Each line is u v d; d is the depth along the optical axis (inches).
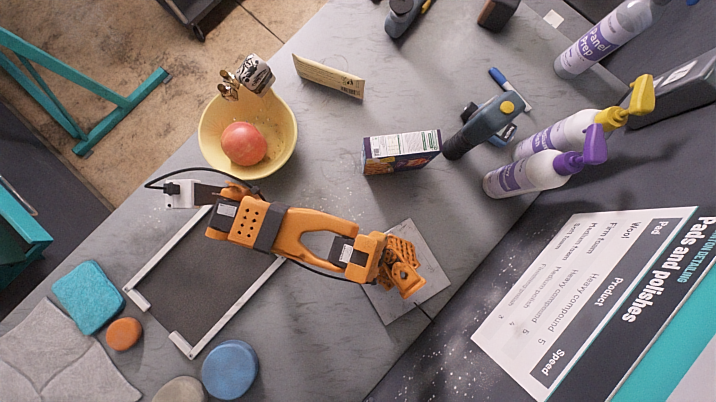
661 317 8.31
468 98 21.67
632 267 10.27
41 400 18.98
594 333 9.59
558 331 10.79
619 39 17.24
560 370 9.59
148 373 19.37
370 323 19.81
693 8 23.55
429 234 20.51
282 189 20.82
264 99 19.44
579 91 21.78
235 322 19.77
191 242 20.20
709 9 21.01
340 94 21.62
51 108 54.70
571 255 13.30
